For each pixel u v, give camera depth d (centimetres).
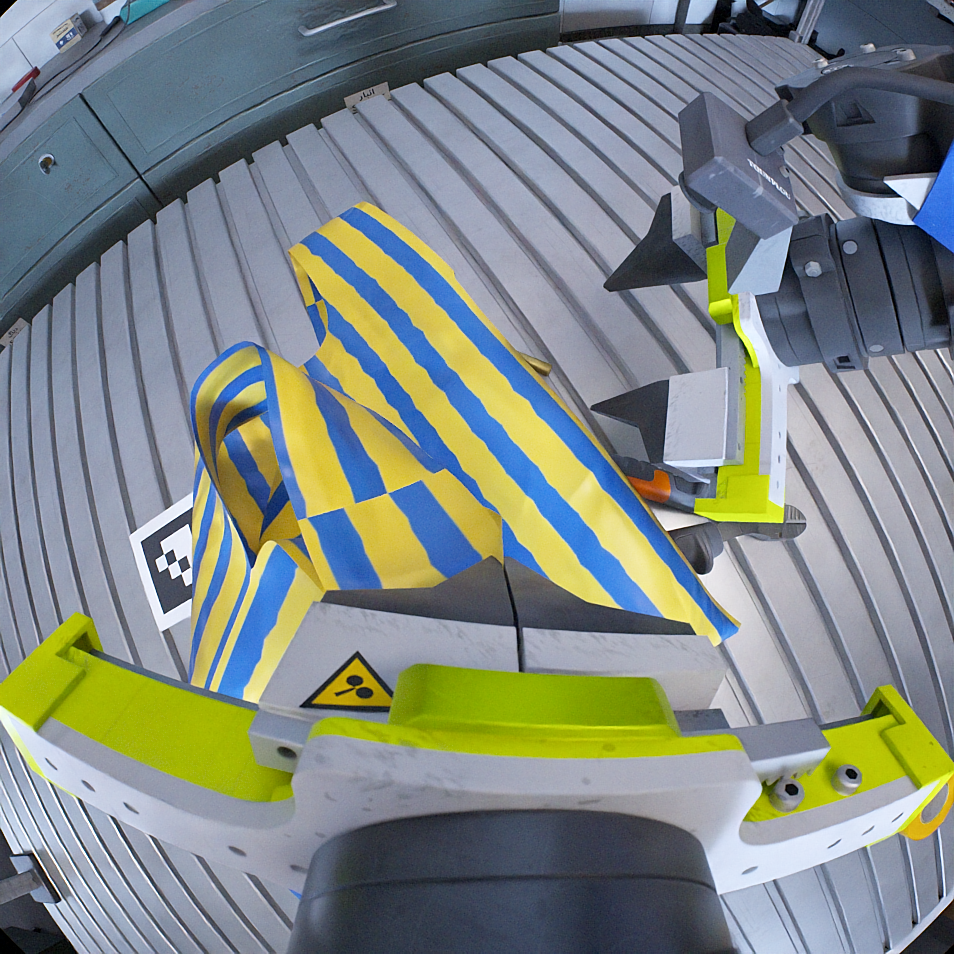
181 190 53.5
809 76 9.4
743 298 16.1
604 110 36.7
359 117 39.4
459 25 50.1
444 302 26.8
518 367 25.1
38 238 42.1
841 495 27.2
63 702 5.4
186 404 31.7
